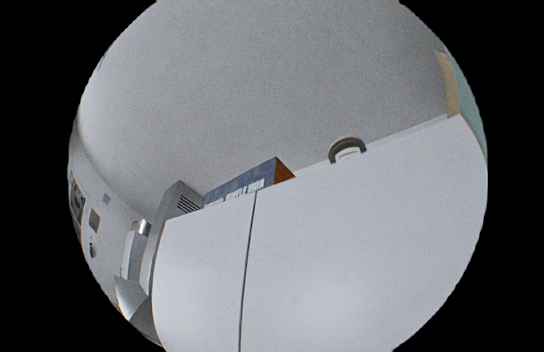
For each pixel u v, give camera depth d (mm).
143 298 299
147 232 990
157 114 514
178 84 428
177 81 418
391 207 125
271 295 135
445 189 87
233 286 163
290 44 345
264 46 353
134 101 438
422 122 449
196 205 888
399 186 130
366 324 65
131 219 1395
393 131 521
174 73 391
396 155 150
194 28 271
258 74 424
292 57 377
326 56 362
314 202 182
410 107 420
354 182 167
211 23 270
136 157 716
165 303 192
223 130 587
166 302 193
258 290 146
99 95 288
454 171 83
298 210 188
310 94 466
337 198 168
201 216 303
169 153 687
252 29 306
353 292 97
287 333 93
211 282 183
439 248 64
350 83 417
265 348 83
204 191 911
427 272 60
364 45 303
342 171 185
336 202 166
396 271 86
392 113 463
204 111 523
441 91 289
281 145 631
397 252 96
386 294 77
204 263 215
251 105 508
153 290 244
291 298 123
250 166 728
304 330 90
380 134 543
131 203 1326
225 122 560
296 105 500
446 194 84
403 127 496
